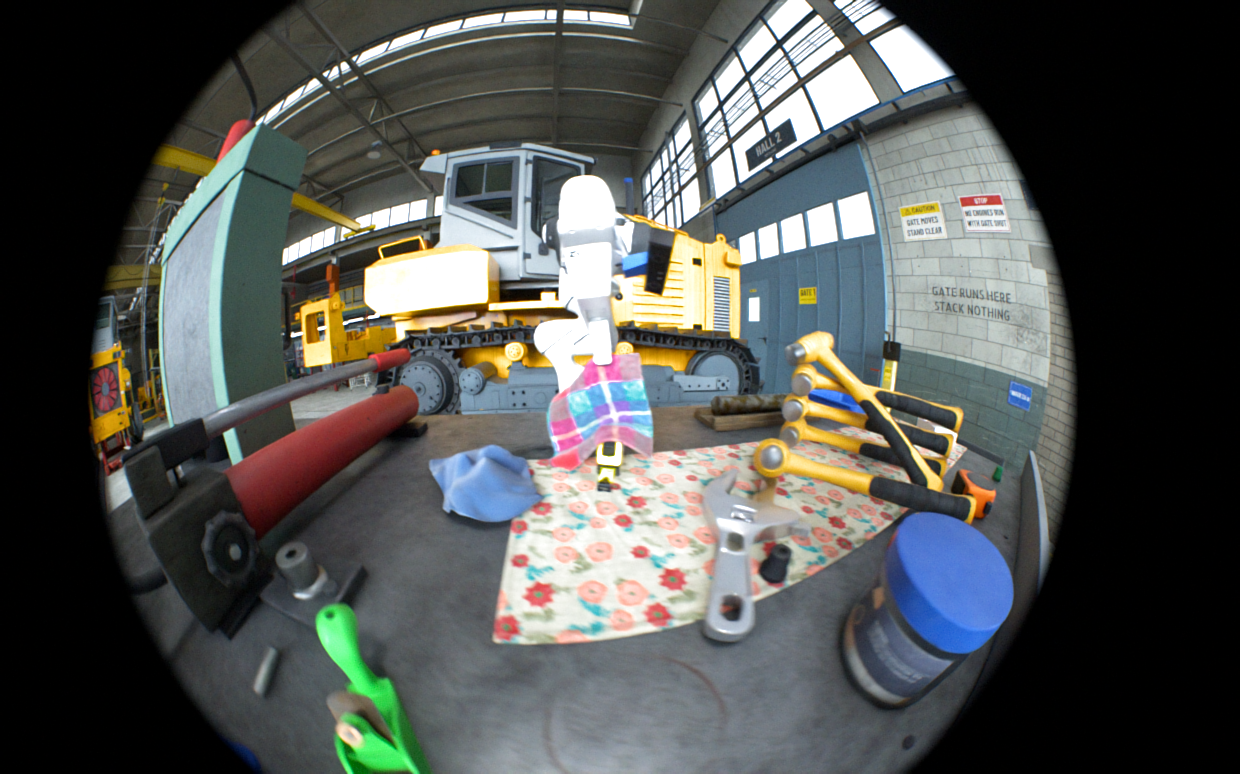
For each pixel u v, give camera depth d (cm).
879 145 104.9
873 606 6.8
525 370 256.0
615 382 34.3
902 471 23.1
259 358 20.9
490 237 250.0
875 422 23.3
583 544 21.2
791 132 232.4
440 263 209.9
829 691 5.4
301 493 18.1
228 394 15.5
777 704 6.2
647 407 35.6
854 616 8.2
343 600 11.4
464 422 52.8
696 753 5.0
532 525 23.6
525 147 223.3
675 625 13.1
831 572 13.7
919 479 15.9
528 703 8.5
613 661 11.2
